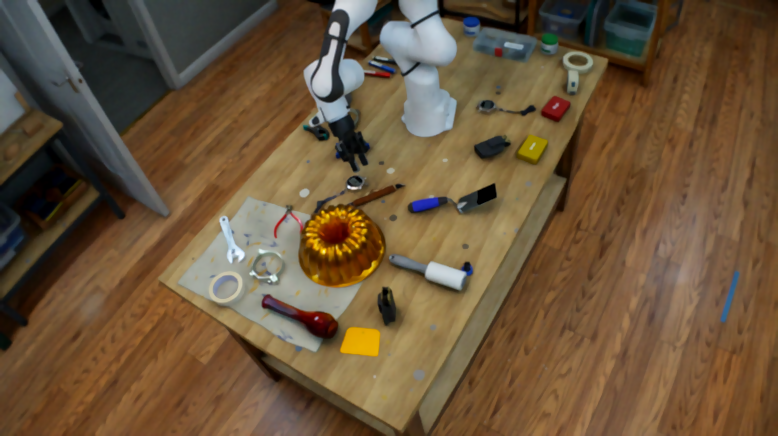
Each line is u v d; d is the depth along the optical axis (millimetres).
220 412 2177
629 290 2267
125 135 3489
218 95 3593
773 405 1828
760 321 2059
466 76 1977
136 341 2450
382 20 3620
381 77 2041
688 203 2504
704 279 2235
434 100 1708
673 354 2050
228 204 1734
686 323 2123
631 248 2398
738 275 2214
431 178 1681
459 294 1414
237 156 3164
